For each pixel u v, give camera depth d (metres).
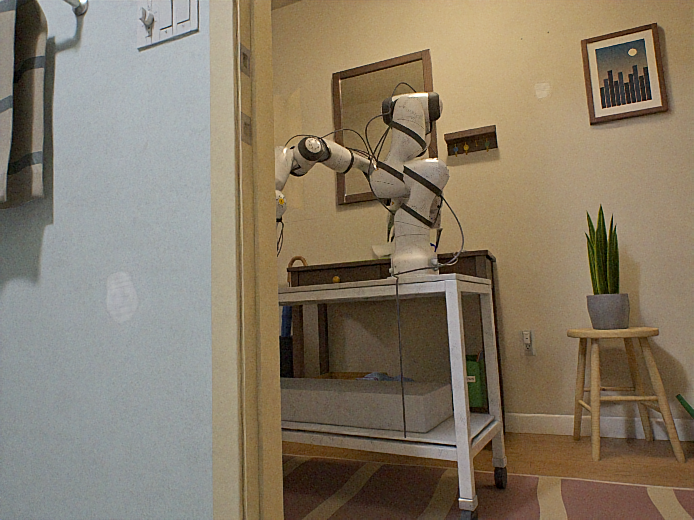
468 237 2.303
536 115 2.239
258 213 0.897
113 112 1.022
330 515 1.320
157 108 0.973
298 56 2.791
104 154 1.020
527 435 2.073
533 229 2.192
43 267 1.058
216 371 0.836
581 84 2.176
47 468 0.990
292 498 1.457
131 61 1.017
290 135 2.756
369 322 2.454
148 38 0.996
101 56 1.055
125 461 0.912
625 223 2.051
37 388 1.026
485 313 1.517
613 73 2.110
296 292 1.473
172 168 0.941
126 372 0.933
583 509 1.287
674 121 2.019
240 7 0.922
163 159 0.953
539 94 2.242
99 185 1.016
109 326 0.963
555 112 2.207
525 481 1.505
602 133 2.121
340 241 2.565
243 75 0.910
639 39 2.083
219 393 0.829
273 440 0.894
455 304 1.214
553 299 2.130
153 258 0.936
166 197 0.939
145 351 0.920
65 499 0.962
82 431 0.963
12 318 1.081
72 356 0.995
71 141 1.065
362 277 2.133
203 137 0.919
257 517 0.826
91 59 1.067
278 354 0.938
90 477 0.942
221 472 0.811
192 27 0.951
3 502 1.031
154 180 0.956
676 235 1.974
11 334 1.077
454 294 1.218
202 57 0.940
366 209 2.525
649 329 1.726
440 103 1.638
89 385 0.968
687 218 1.965
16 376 1.056
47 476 0.988
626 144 2.080
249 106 0.920
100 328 0.972
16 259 1.097
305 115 2.731
